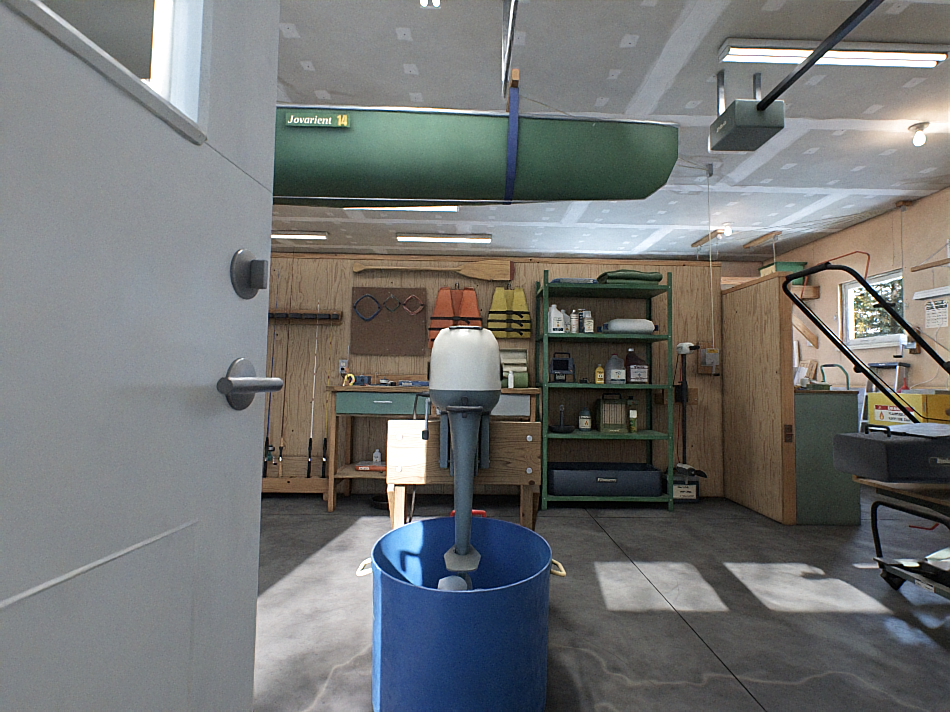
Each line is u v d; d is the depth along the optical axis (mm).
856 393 3535
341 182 2906
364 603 2164
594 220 5826
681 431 4291
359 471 3803
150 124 484
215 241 588
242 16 640
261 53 687
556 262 4344
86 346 416
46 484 382
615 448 4271
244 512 656
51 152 383
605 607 2161
